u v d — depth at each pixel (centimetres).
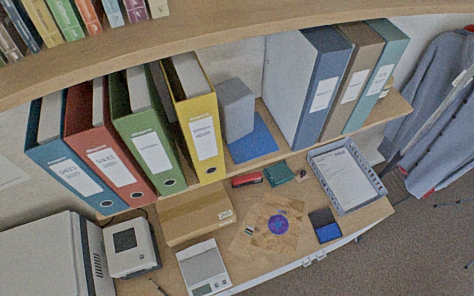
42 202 82.8
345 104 62.3
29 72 29.4
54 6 28.0
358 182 118.7
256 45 67.0
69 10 29.4
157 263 91.0
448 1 46.6
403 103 86.0
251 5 38.1
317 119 63.0
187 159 71.1
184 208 101.5
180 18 35.6
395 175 206.3
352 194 115.3
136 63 32.5
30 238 72.7
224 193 105.5
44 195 80.3
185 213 100.3
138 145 45.1
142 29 34.0
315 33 48.1
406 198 185.2
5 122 52.1
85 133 37.1
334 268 165.9
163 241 102.6
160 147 48.1
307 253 101.6
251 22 35.1
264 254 101.0
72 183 45.7
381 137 166.3
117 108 43.7
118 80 51.1
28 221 88.1
